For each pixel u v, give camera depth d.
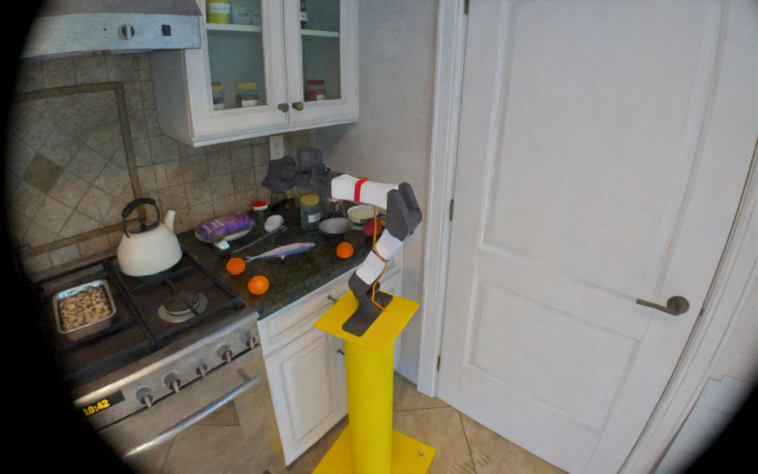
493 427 1.509
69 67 0.951
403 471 1.326
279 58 1.194
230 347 0.921
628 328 1.055
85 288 0.877
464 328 1.481
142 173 1.207
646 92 0.897
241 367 0.953
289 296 1.057
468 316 1.452
